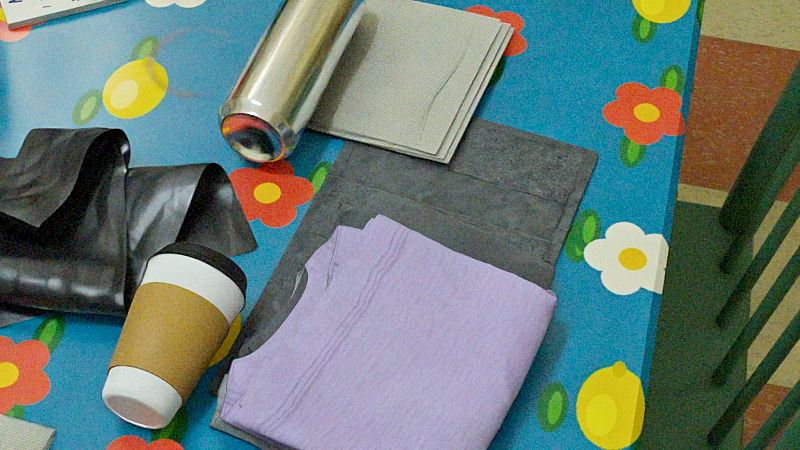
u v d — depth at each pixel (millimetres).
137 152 1033
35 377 913
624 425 896
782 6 2264
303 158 1031
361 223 960
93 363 920
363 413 866
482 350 886
